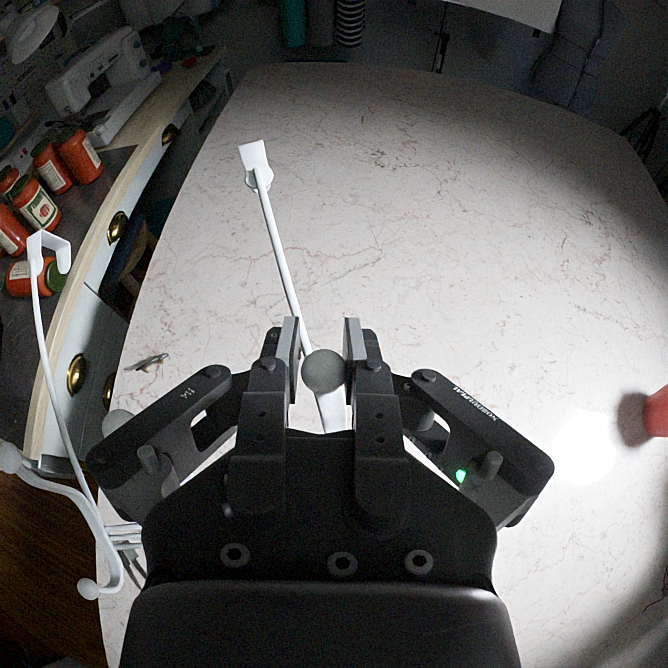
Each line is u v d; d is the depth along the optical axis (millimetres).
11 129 571
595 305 503
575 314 496
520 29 1067
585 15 586
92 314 684
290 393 134
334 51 1429
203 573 54
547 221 572
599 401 438
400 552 61
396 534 65
